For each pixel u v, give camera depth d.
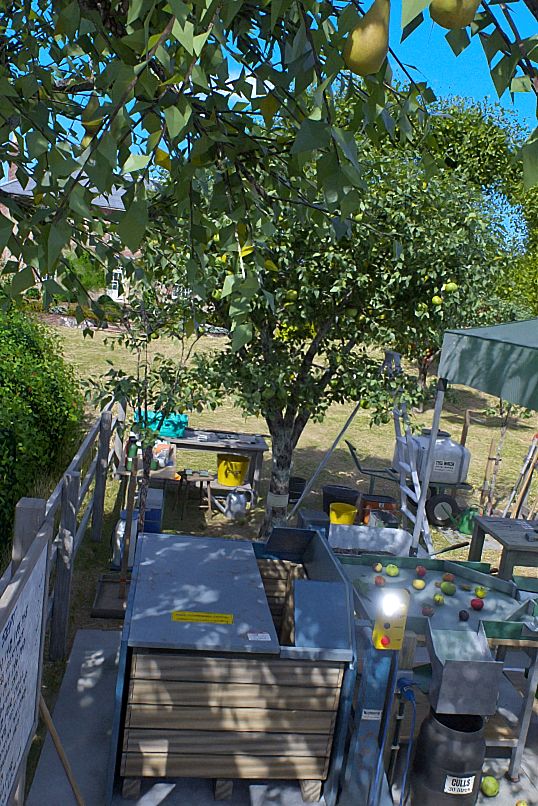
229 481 7.700
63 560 4.090
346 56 0.905
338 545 5.549
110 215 1.081
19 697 1.788
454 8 0.797
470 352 3.712
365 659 3.067
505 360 3.312
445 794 3.199
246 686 3.142
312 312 5.619
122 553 5.523
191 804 3.190
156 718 3.112
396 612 2.905
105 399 4.469
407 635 3.339
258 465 7.608
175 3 0.660
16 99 1.790
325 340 5.940
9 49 2.320
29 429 5.311
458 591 3.956
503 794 3.548
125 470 5.998
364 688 3.039
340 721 3.210
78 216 2.161
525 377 3.107
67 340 21.978
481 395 19.573
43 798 3.122
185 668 3.085
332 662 3.190
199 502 7.353
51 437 7.338
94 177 0.949
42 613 2.025
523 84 0.802
